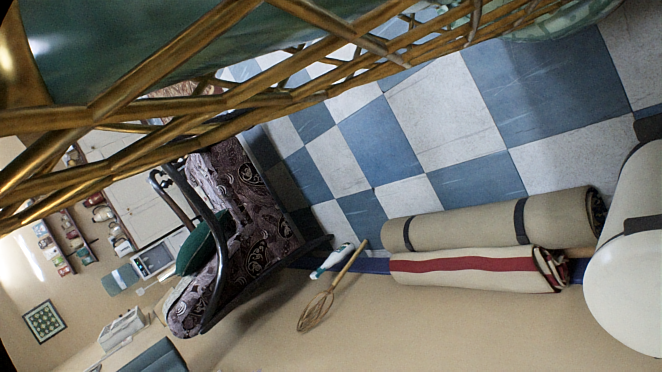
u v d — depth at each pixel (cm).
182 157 142.7
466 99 85.8
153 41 19.7
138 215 367.8
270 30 25.9
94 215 376.6
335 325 120.2
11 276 311.7
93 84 18.3
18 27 14.3
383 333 100.4
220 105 16.6
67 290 344.7
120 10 18.2
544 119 73.7
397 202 126.3
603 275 42.6
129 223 360.3
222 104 16.7
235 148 155.2
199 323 134.7
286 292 181.0
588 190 68.8
